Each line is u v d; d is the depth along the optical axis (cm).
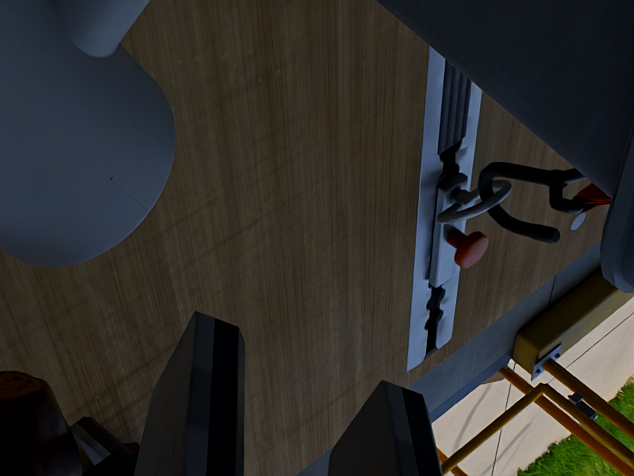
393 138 61.4
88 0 32.0
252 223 57.1
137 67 37.0
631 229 32.3
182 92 47.4
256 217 57.0
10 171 32.3
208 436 13.8
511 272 85.0
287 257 61.5
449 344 85.4
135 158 35.8
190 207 52.7
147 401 60.8
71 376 54.6
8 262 46.6
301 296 65.2
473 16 36.0
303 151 56.2
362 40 53.9
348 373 76.2
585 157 34.9
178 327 58.4
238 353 15.7
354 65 54.7
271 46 49.6
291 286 63.7
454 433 547.9
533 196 79.0
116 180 35.4
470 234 69.8
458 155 67.4
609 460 320.0
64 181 33.8
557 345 327.7
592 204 56.9
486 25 35.7
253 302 62.0
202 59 47.0
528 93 35.6
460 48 37.6
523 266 85.9
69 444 38.5
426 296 76.8
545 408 332.6
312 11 50.0
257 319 63.4
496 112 67.6
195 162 50.9
